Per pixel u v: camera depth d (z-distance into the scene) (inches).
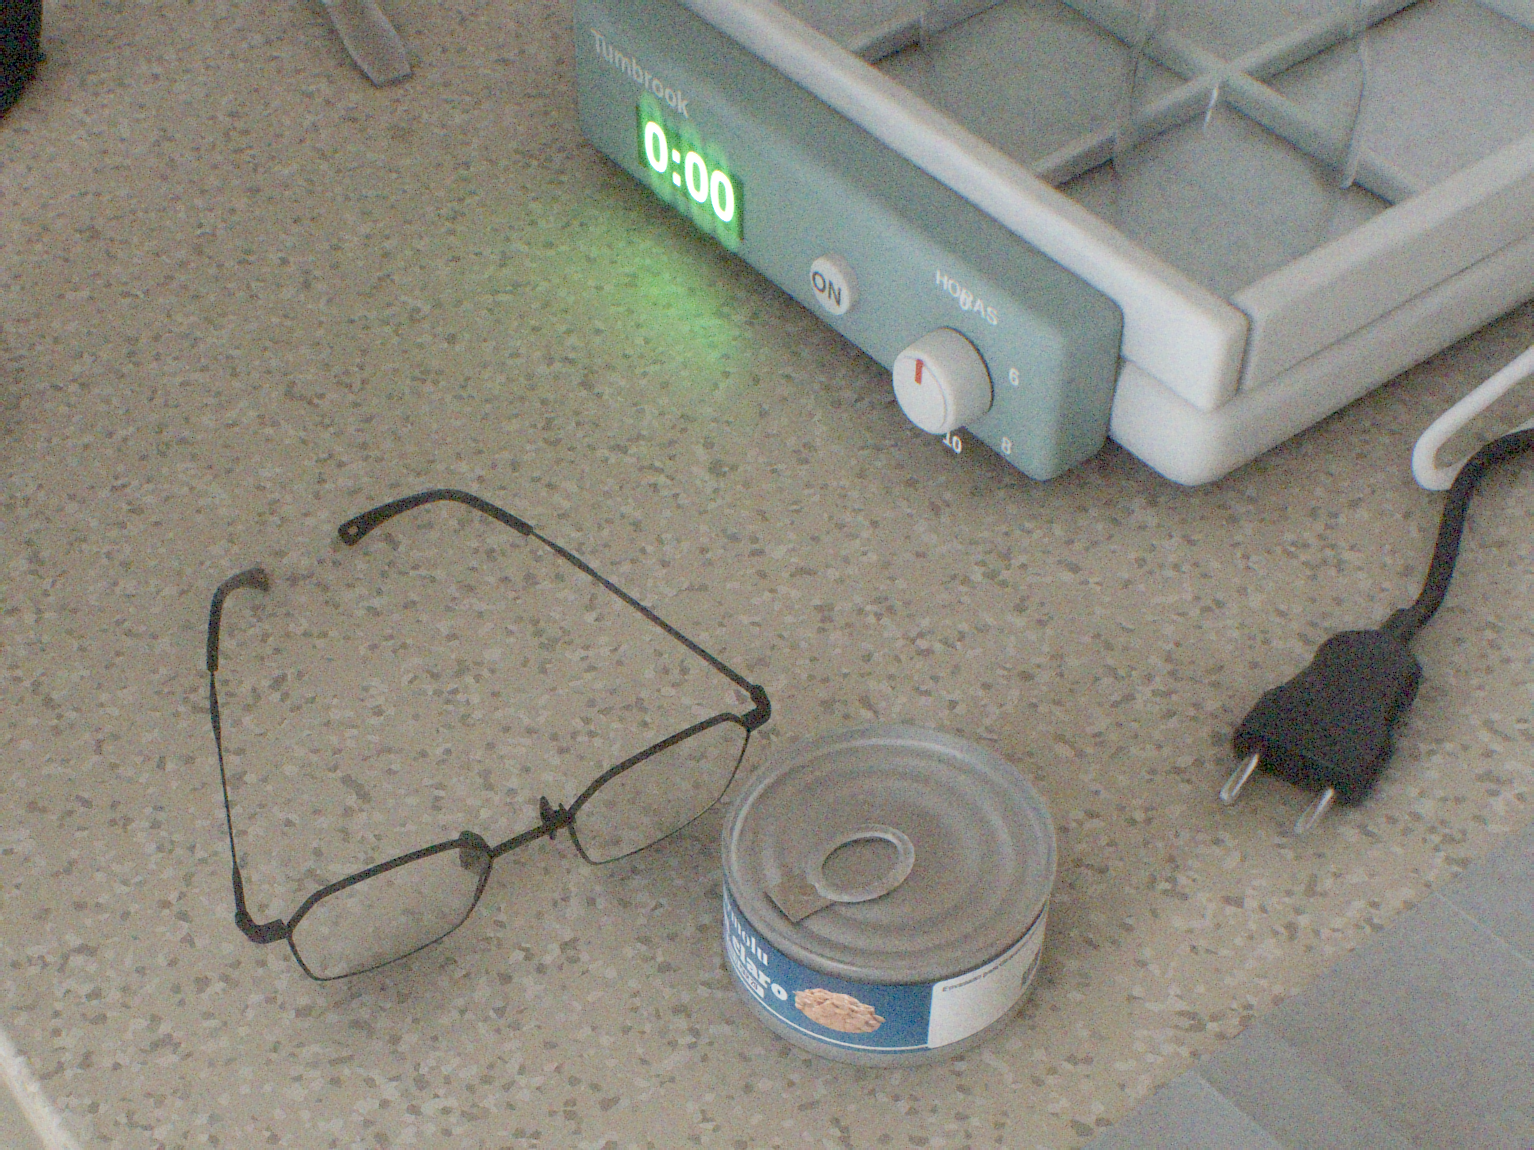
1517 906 22.89
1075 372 25.17
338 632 25.94
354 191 30.62
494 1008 22.85
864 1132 21.79
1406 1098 21.68
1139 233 26.66
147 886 23.98
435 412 28.00
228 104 31.91
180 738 25.15
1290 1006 22.35
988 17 29.30
